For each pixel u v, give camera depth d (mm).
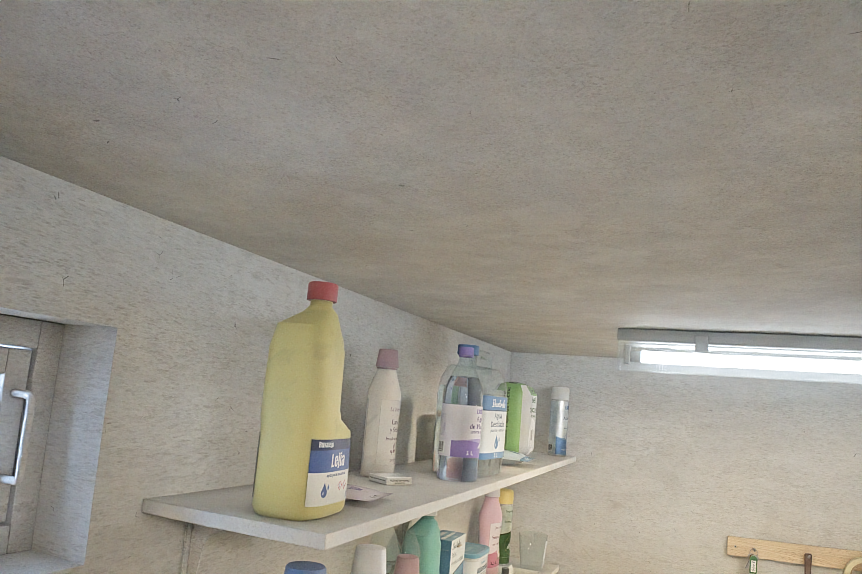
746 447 2208
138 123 545
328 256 1031
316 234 890
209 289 963
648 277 976
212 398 973
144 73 451
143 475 848
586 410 2423
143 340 846
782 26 332
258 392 1077
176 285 900
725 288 1005
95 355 812
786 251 762
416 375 1692
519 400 1965
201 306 948
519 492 2456
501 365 2437
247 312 1047
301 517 798
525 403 1974
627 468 2335
